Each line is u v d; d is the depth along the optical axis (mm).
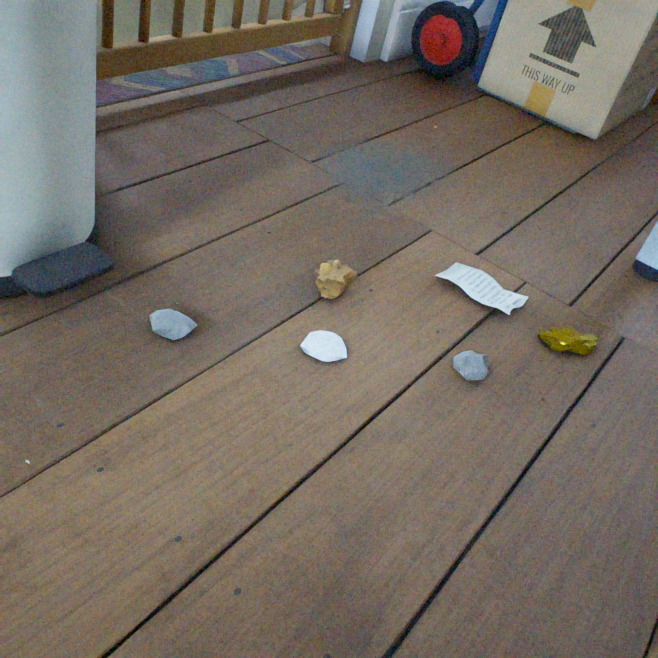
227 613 503
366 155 1147
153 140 1032
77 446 587
